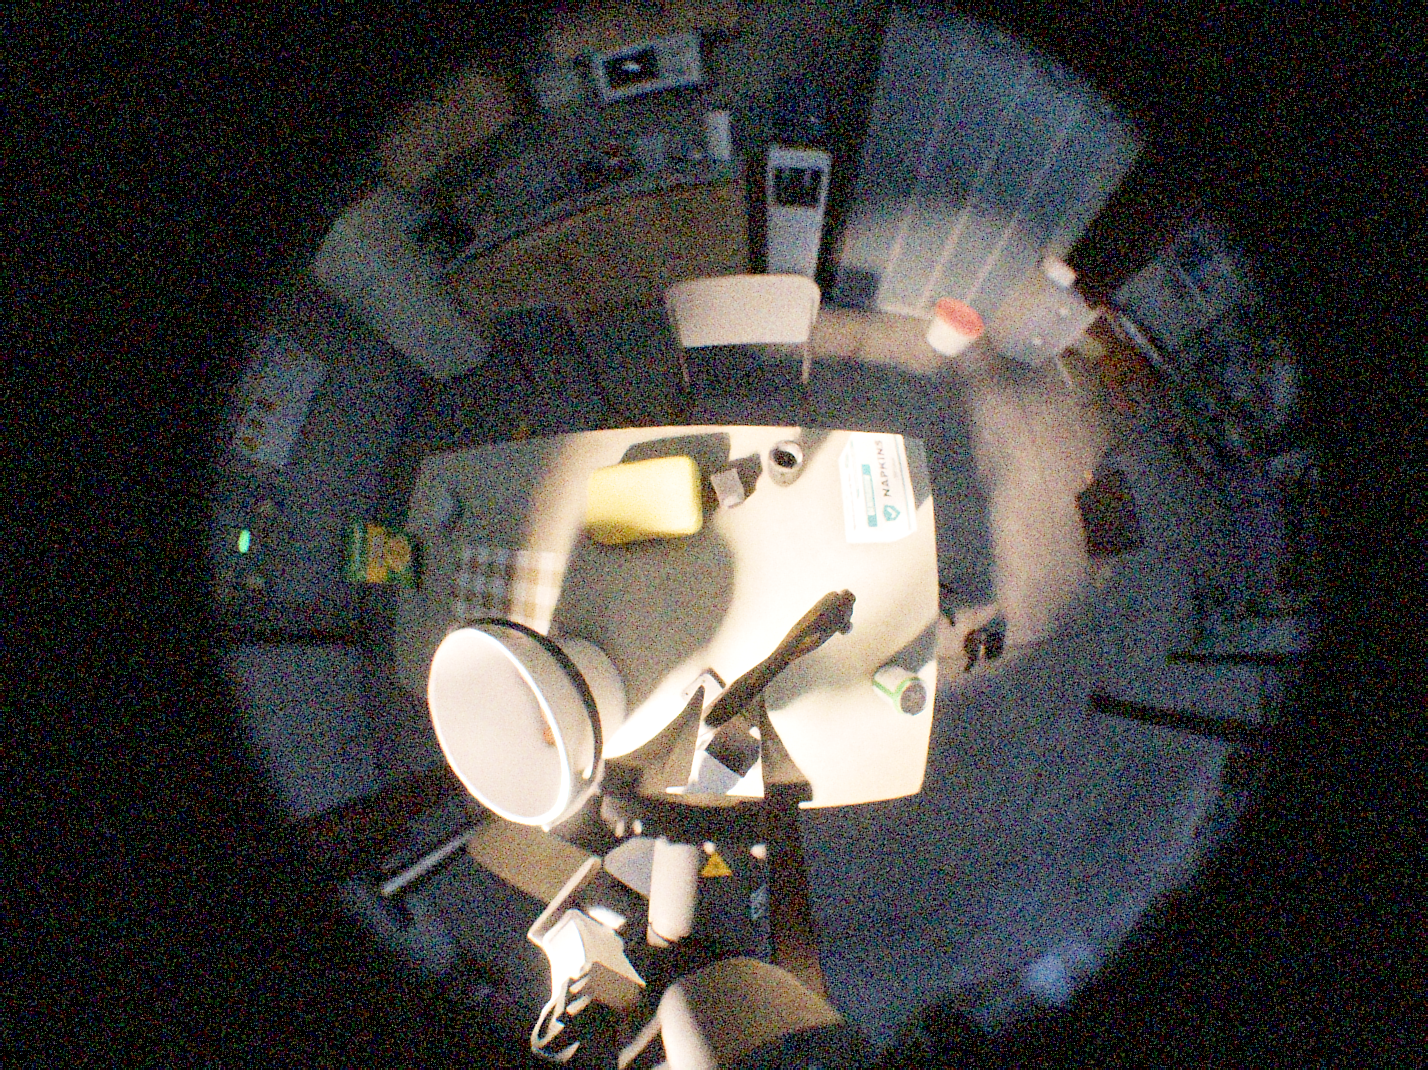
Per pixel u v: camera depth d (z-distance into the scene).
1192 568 1.176
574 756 0.256
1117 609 1.160
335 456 0.848
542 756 0.348
